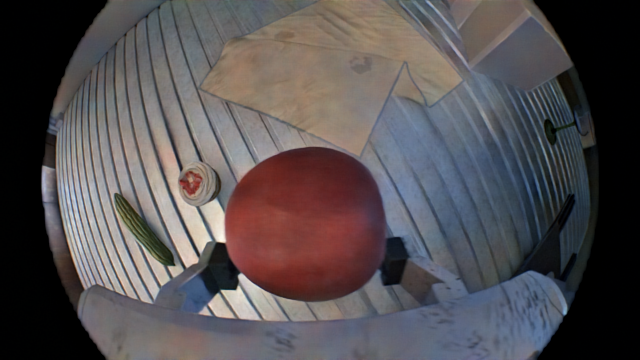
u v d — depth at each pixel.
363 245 0.075
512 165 0.367
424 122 0.367
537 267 0.316
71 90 0.327
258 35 0.372
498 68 0.338
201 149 0.355
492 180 0.363
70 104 0.356
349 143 0.360
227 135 0.358
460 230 0.355
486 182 0.362
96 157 0.348
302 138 0.361
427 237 0.353
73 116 0.353
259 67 0.356
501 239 0.355
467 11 0.324
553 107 0.386
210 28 0.374
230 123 0.359
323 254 0.071
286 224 0.071
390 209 0.355
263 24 0.388
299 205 0.072
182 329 0.051
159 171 0.350
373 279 0.346
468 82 0.377
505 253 0.353
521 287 0.057
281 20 0.376
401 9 0.387
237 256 0.080
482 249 0.353
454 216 0.356
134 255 0.337
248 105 0.361
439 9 0.392
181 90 0.362
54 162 0.492
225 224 0.084
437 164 0.362
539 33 0.176
